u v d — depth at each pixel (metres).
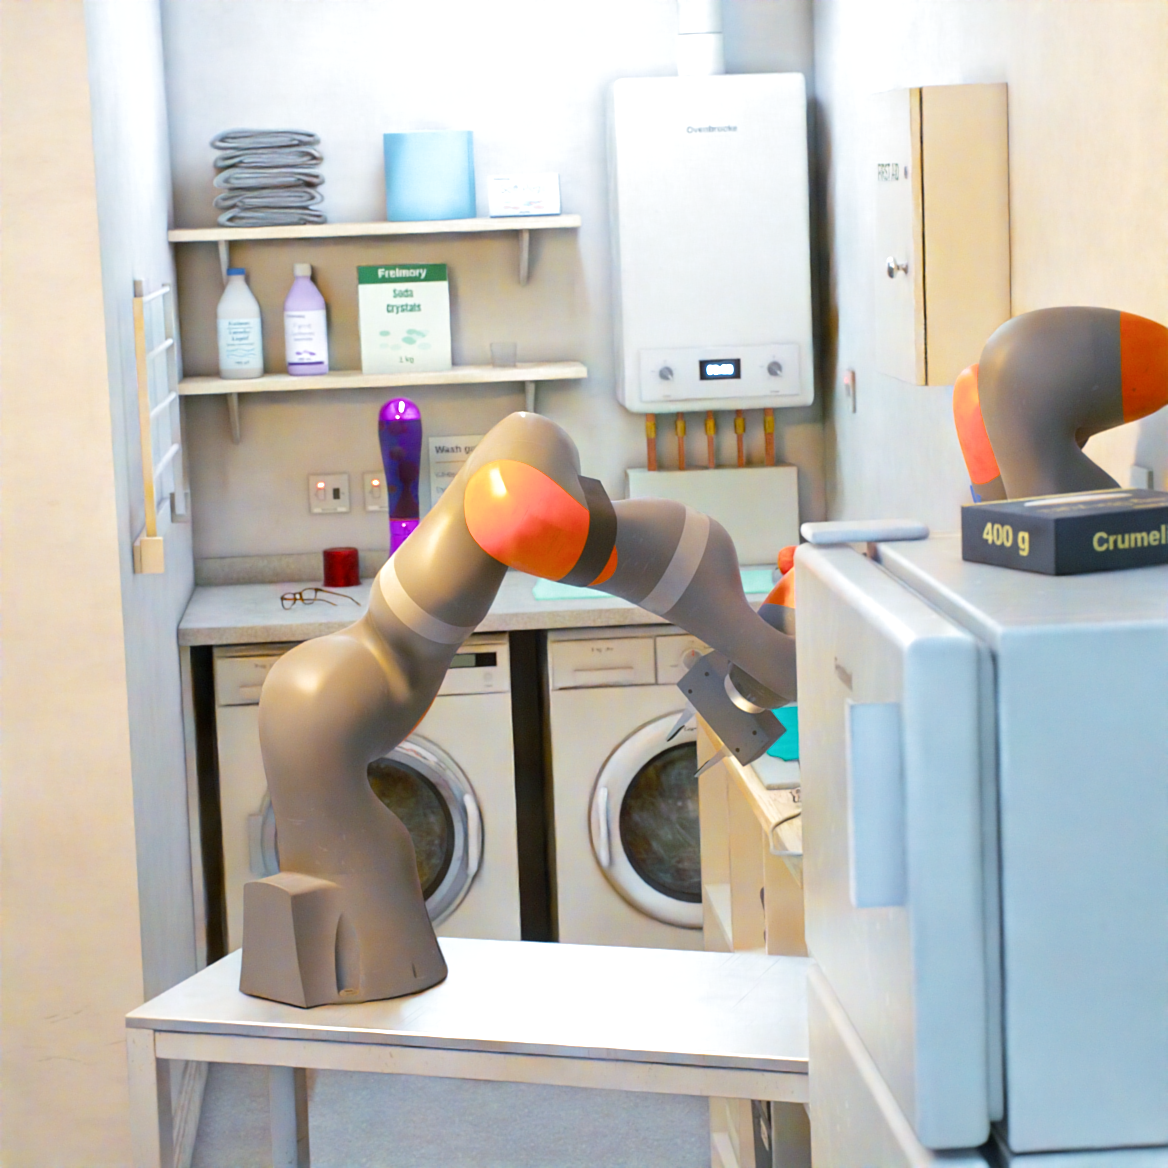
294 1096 4.056
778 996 3.646
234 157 6.243
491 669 6.037
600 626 6.063
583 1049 3.479
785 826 4.107
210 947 6.199
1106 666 2.025
